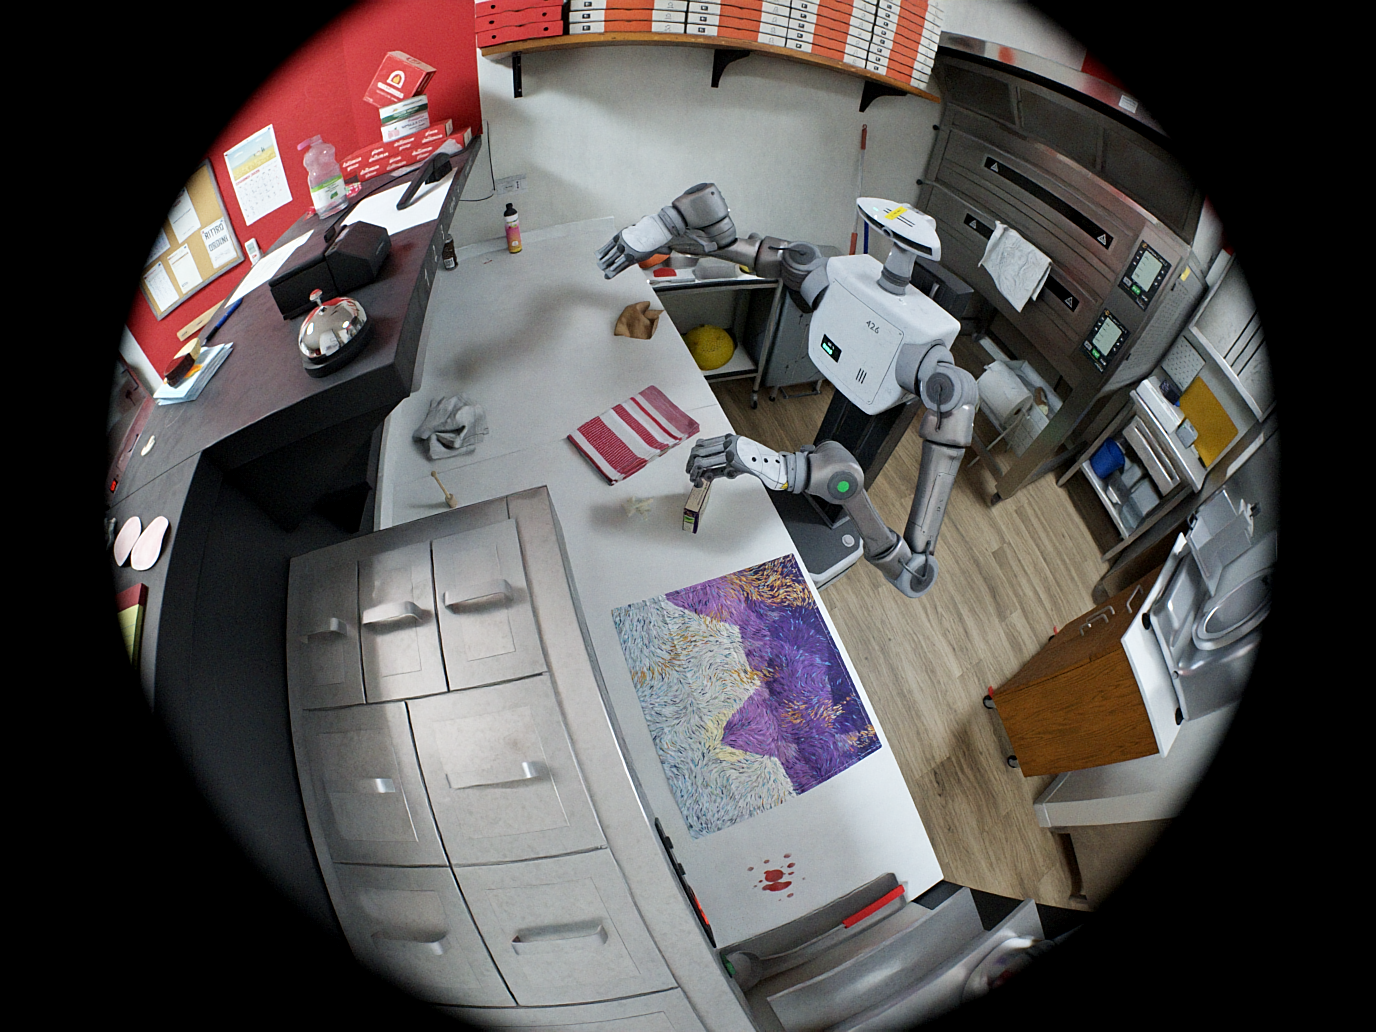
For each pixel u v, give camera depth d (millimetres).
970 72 938
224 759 154
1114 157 639
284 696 289
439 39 644
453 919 198
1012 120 979
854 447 1306
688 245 986
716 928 399
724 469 730
